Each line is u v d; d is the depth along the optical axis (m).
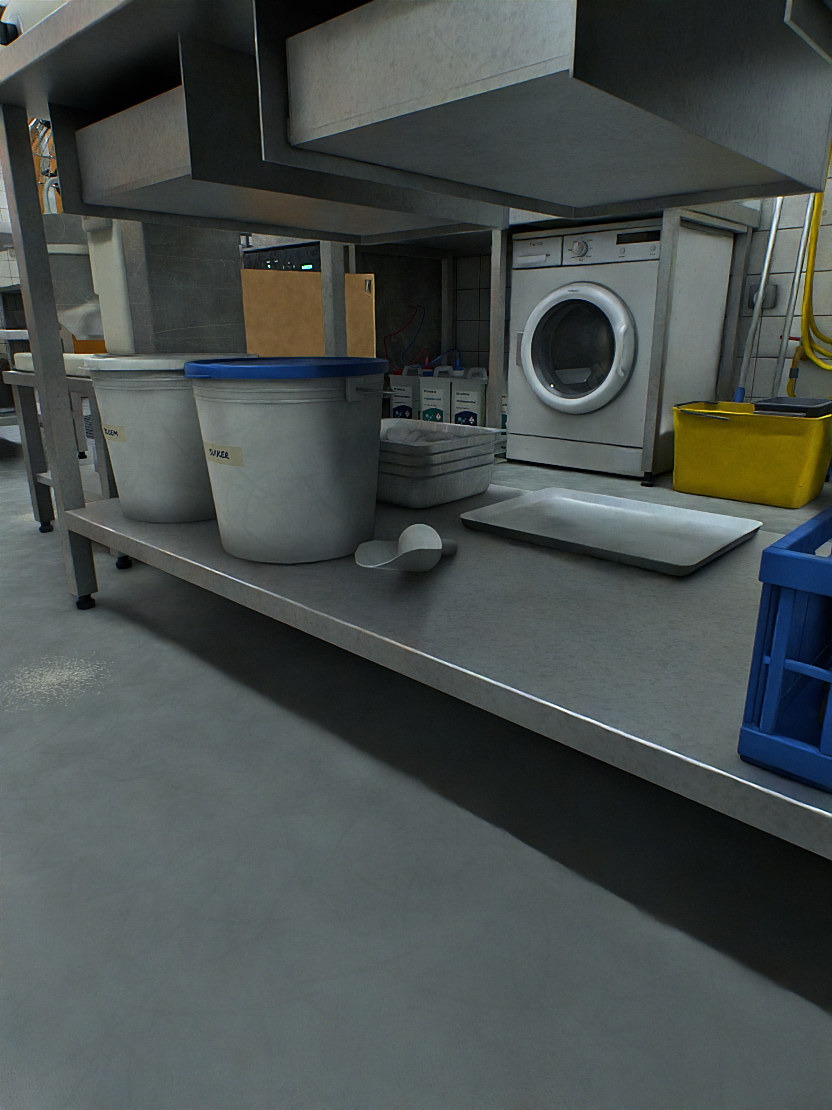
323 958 0.614
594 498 1.326
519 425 2.774
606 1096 0.502
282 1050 0.536
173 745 0.929
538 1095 0.503
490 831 0.767
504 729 0.961
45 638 1.255
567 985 0.587
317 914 0.660
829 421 2.080
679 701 0.633
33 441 1.837
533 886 0.691
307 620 0.856
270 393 0.919
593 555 1.025
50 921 0.654
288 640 1.240
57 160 1.137
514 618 0.815
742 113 0.772
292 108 0.797
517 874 0.706
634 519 1.218
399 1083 0.512
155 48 0.905
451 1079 0.514
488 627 0.791
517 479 2.533
